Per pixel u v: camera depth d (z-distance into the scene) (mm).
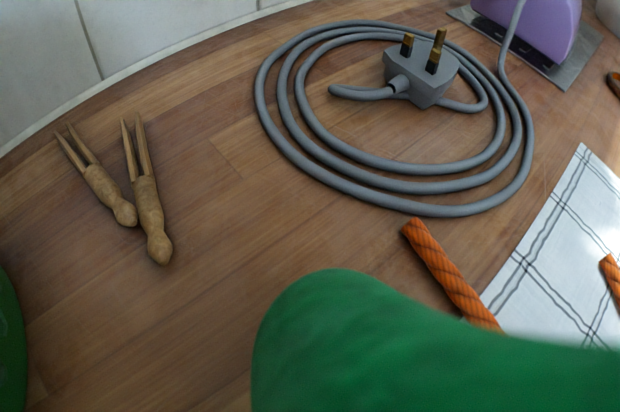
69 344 137
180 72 253
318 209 188
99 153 206
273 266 169
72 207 182
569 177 208
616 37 405
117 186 180
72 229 174
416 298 161
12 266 156
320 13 310
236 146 211
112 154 206
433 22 316
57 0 172
